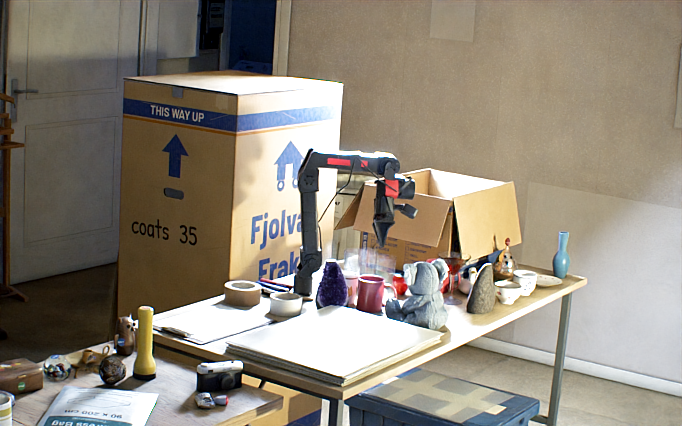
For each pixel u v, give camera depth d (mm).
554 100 5408
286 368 3054
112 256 6846
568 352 5527
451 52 5676
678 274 5171
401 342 3259
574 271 5460
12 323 5636
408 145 5878
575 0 5282
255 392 2998
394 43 5846
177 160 4028
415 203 3984
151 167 4100
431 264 3506
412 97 5829
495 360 5614
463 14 5612
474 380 5321
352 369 3016
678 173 5114
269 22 9638
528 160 5522
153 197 4114
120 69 6647
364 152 6028
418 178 4405
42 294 6151
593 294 5419
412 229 3962
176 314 3463
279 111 4045
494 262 4112
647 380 5302
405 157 5896
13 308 5871
